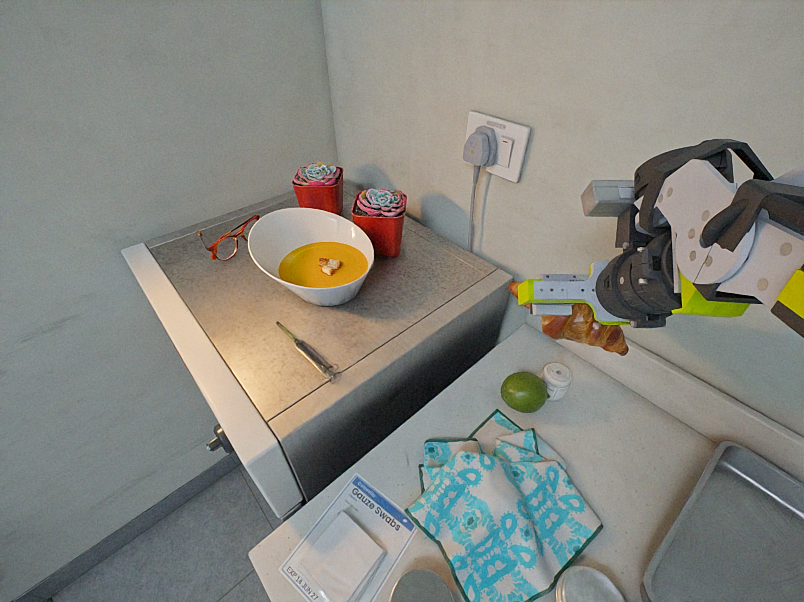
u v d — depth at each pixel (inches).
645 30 16.33
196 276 26.79
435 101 26.69
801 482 19.05
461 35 22.92
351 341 22.21
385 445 21.49
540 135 22.01
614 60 17.66
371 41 28.73
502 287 26.40
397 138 31.45
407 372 23.05
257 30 29.02
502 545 17.44
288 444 18.16
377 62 29.24
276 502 20.31
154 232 31.47
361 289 25.73
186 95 28.09
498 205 26.64
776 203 6.64
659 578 16.81
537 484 19.12
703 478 18.60
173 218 31.92
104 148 26.44
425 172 30.75
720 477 20.10
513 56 21.12
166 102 27.49
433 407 23.32
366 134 34.36
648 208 10.74
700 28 15.03
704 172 8.71
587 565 17.22
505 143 23.19
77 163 25.88
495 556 17.33
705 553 17.52
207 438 48.44
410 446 21.45
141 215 30.17
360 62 30.68
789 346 17.54
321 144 37.80
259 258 22.89
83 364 33.10
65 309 29.95
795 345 17.35
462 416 22.86
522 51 20.63
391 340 22.28
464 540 17.02
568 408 23.28
